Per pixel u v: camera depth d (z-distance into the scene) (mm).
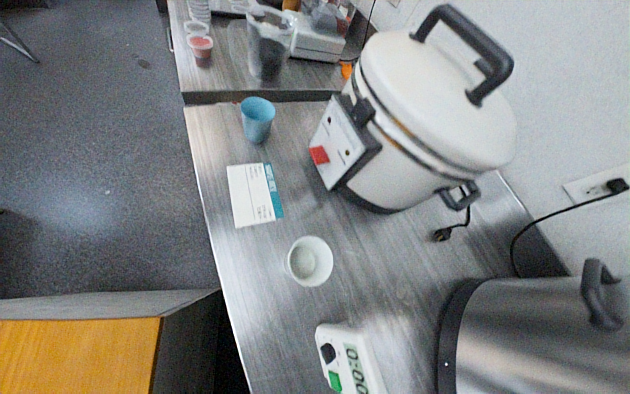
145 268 904
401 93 201
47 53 1216
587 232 366
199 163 328
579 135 347
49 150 970
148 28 1662
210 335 703
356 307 305
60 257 801
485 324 264
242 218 309
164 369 312
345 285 315
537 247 432
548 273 421
